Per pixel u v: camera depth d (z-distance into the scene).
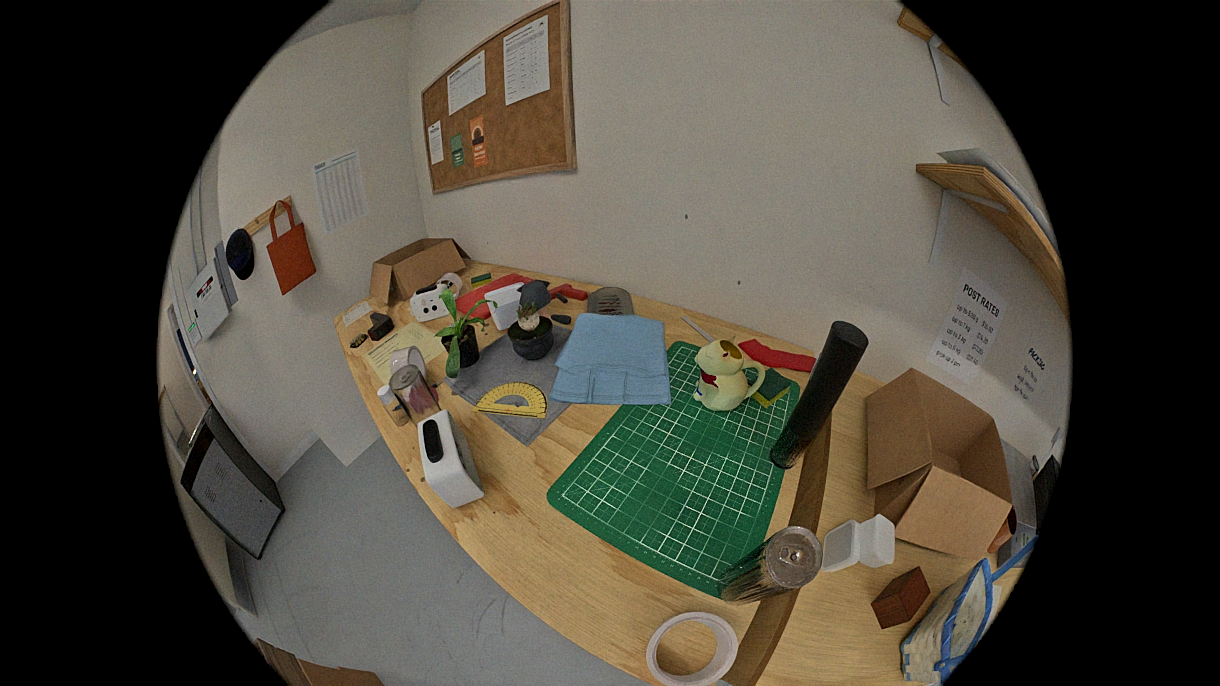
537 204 0.860
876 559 0.183
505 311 0.693
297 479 1.072
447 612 0.760
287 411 1.122
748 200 0.527
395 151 0.979
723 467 0.399
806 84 0.286
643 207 0.680
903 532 0.200
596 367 0.581
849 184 0.369
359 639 0.468
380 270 0.931
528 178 0.813
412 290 0.913
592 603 0.260
